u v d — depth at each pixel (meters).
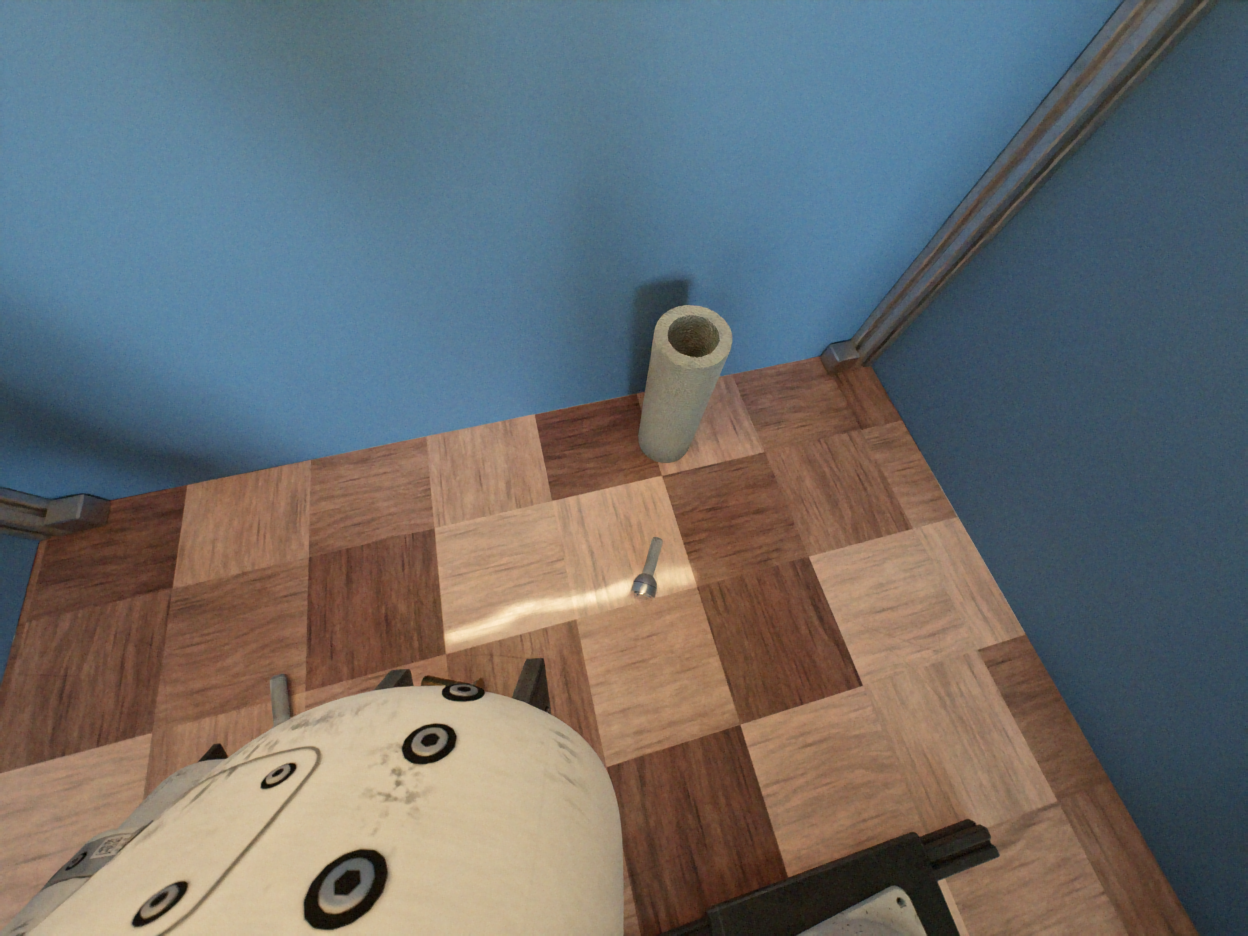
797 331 0.481
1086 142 0.299
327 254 0.267
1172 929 0.338
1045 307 0.345
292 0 0.170
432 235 0.272
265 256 0.258
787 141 0.275
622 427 0.497
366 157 0.225
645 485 0.470
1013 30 0.249
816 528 0.457
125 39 0.168
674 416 0.383
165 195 0.218
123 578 0.414
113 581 0.413
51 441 0.349
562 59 0.208
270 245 0.253
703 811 0.358
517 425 0.494
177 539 0.430
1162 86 0.261
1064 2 0.242
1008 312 0.372
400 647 0.399
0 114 0.178
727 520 0.457
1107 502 0.333
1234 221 0.246
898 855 0.329
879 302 0.469
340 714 0.066
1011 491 0.404
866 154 0.298
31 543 0.418
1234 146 0.240
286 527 0.439
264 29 0.175
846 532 0.456
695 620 0.417
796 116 0.262
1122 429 0.315
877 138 0.289
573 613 0.415
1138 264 0.288
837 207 0.334
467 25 0.189
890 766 0.375
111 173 0.205
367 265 0.280
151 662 0.387
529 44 0.200
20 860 0.331
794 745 0.378
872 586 0.435
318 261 0.269
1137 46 0.247
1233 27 0.232
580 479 0.470
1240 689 0.285
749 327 0.450
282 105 0.198
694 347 0.368
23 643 0.389
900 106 0.273
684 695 0.391
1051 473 0.367
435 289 0.310
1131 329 0.298
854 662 0.407
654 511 0.459
